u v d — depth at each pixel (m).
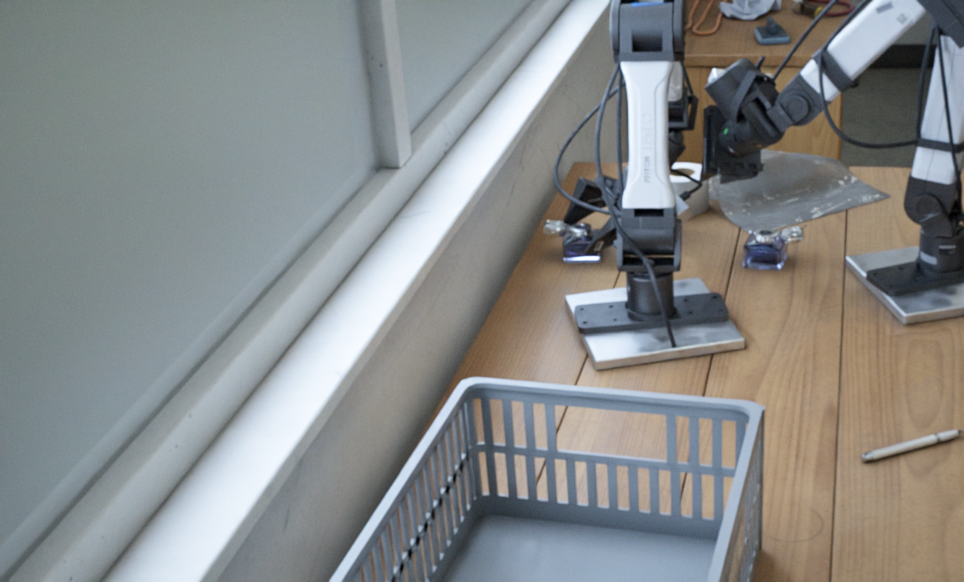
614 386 1.620
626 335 1.705
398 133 1.650
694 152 3.018
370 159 1.670
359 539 1.091
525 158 2.089
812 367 1.618
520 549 1.330
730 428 1.509
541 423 1.557
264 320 1.301
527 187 2.109
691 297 1.765
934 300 1.716
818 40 2.931
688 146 3.016
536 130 2.154
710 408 1.248
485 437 1.349
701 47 2.956
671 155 1.908
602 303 1.773
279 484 1.145
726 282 1.855
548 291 1.880
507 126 1.931
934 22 1.606
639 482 1.427
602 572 1.284
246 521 1.083
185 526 1.074
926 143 1.684
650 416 1.549
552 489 1.351
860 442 1.458
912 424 1.480
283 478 1.153
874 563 1.264
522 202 2.081
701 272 1.892
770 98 1.775
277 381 1.285
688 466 1.285
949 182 1.691
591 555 1.310
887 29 1.652
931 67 5.299
